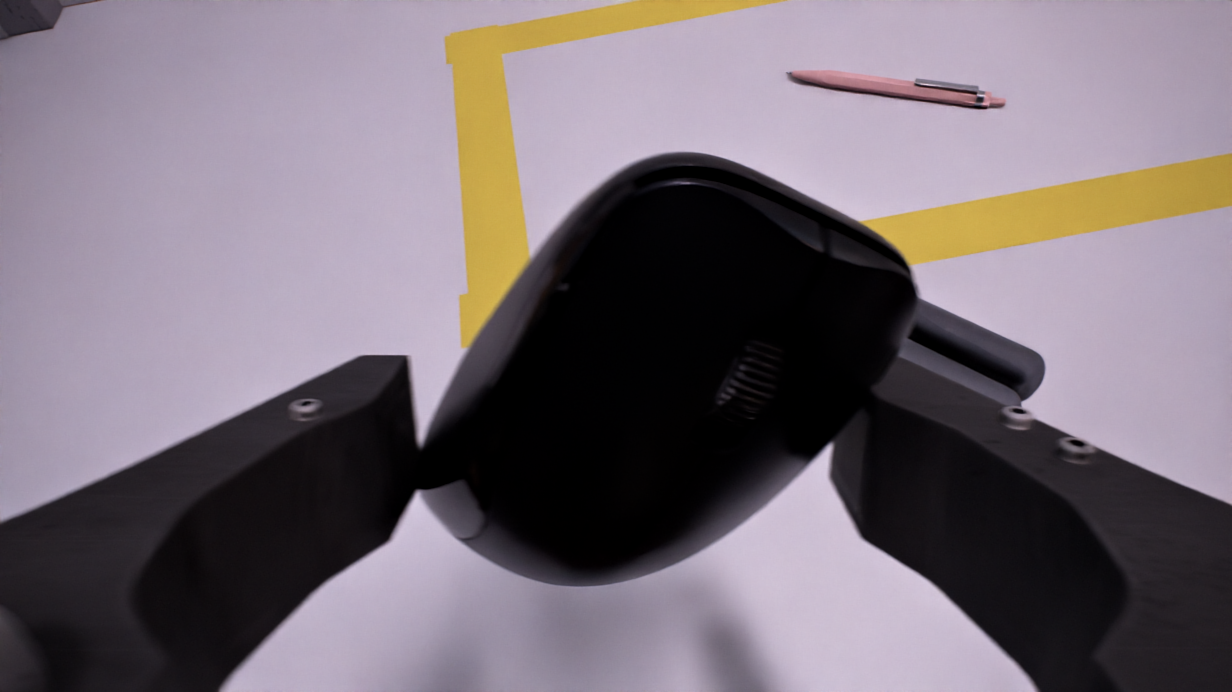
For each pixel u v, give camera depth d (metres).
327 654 0.314
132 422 0.392
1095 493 0.083
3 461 0.386
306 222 0.470
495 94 0.528
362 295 0.429
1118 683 0.057
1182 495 0.083
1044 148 0.447
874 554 0.316
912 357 0.333
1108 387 0.351
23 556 0.074
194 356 0.415
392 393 0.120
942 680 0.286
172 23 0.628
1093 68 0.485
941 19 0.531
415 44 0.575
